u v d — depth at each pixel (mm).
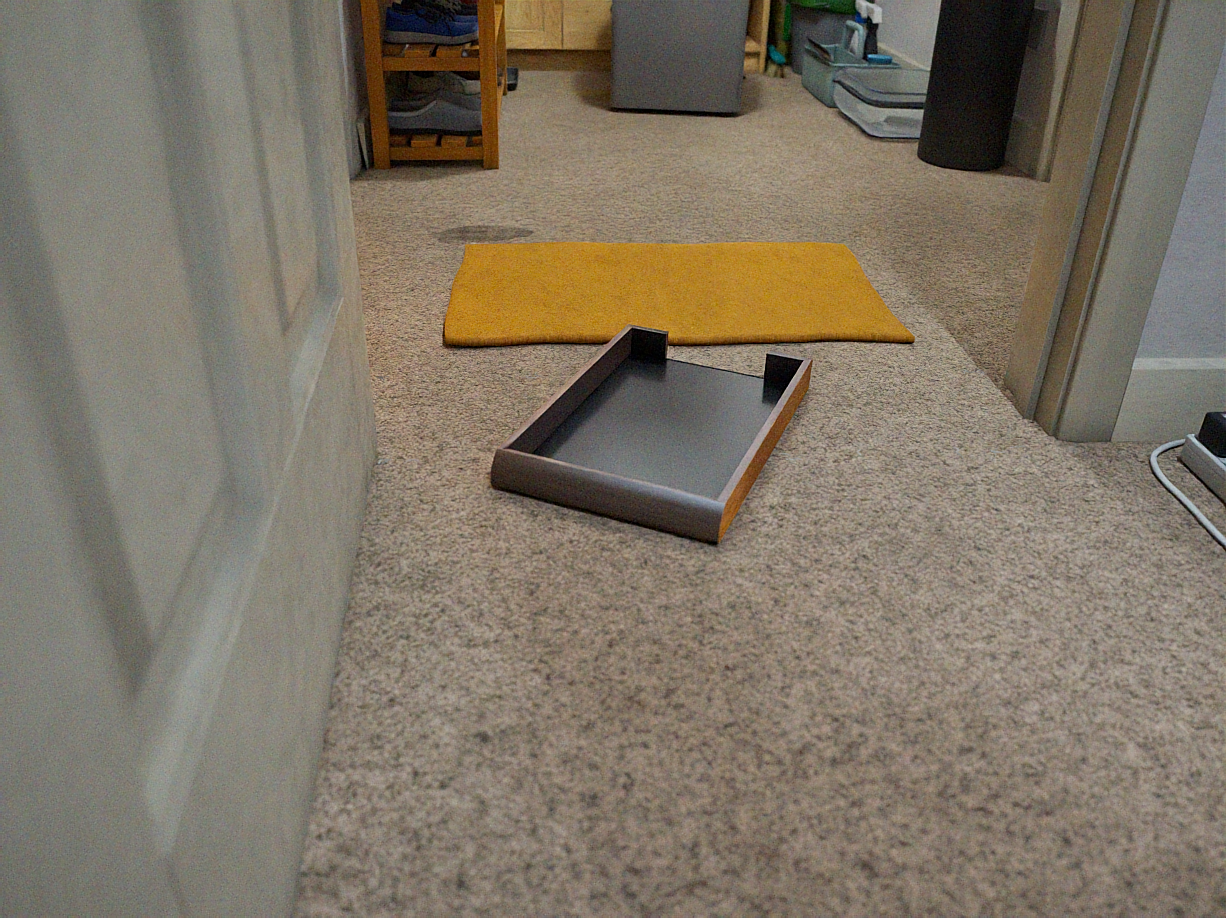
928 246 1809
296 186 772
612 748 772
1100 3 1067
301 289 781
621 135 2475
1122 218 1062
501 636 880
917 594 943
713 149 2376
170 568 458
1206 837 704
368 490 1075
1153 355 1166
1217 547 1017
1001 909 654
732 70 2614
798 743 780
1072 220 1122
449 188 2049
